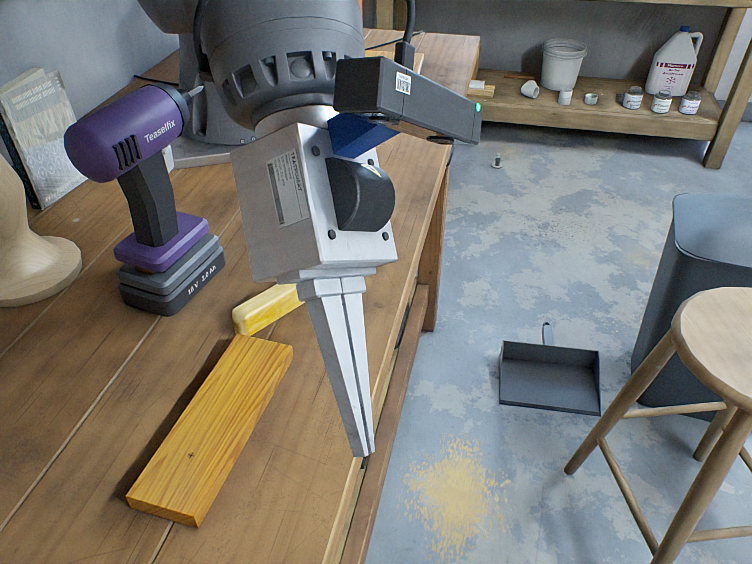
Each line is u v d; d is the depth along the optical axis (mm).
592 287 2131
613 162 2823
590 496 1512
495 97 2910
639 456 1601
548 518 1467
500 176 2728
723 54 2876
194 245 722
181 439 549
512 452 1609
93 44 1136
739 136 3017
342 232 368
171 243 680
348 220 361
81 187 923
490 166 2799
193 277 714
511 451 1612
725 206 1437
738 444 1011
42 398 610
